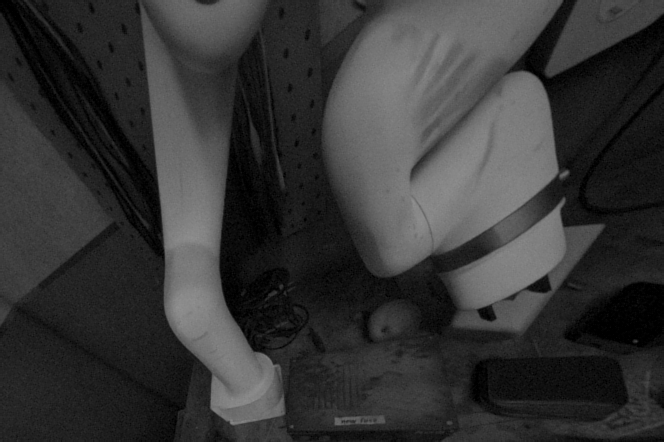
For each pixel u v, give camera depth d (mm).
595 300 277
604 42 218
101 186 376
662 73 250
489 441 276
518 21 104
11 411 649
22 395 676
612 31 213
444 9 102
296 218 395
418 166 175
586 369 241
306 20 232
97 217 433
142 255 481
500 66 116
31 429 689
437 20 104
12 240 490
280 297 436
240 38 105
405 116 125
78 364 836
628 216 291
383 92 121
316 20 232
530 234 176
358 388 313
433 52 110
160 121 195
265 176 347
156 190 375
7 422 639
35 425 699
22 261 535
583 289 282
